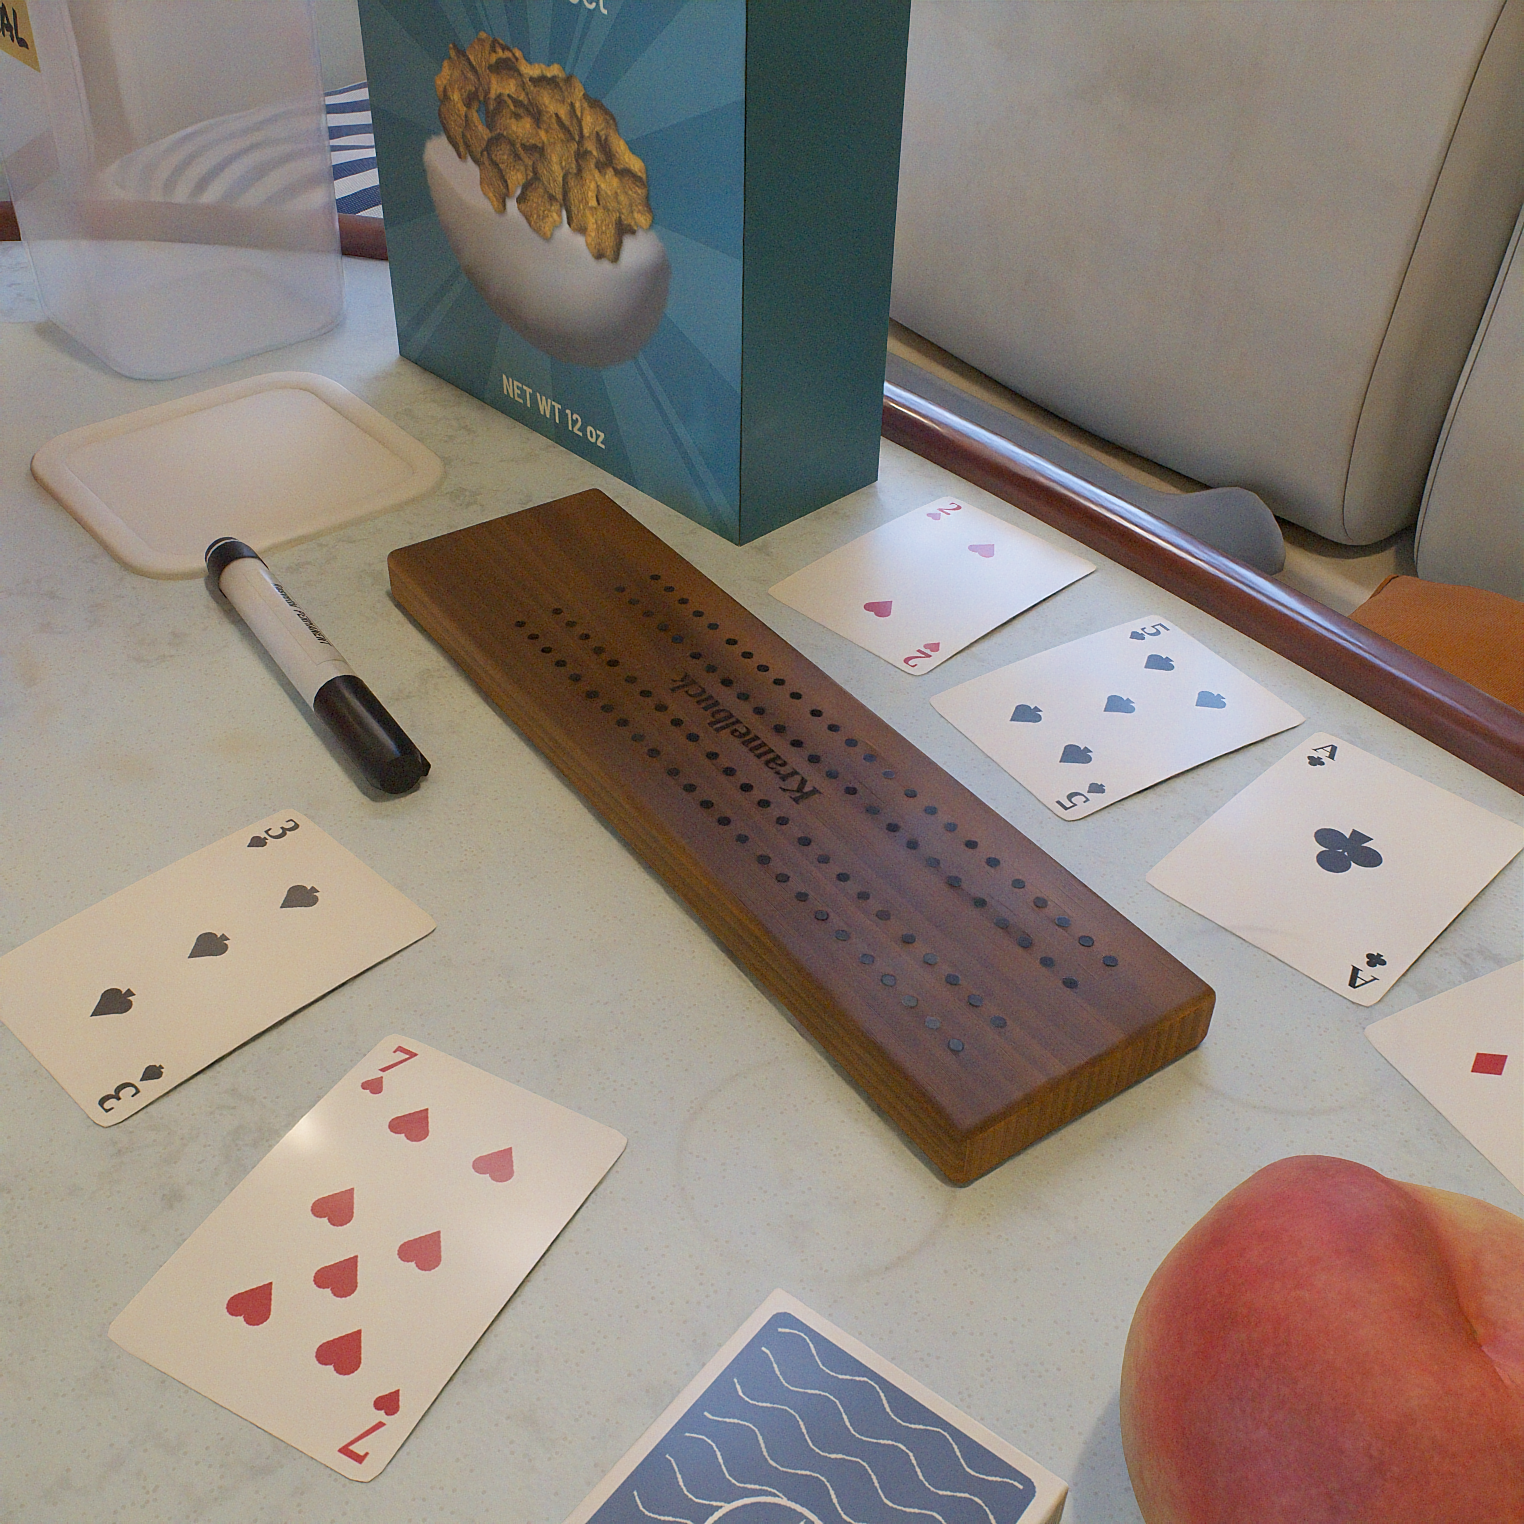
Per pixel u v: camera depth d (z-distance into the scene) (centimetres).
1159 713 48.4
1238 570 52.5
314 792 45.1
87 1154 35.7
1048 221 113.7
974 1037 36.5
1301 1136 36.8
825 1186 35.5
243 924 41.0
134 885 41.9
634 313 54.1
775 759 43.8
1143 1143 36.5
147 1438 30.8
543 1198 34.9
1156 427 113.3
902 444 60.8
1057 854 43.8
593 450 59.0
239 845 43.2
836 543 55.6
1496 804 45.7
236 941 40.5
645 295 53.3
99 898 41.8
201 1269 33.4
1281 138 99.2
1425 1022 39.3
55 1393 31.4
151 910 41.2
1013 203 115.5
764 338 51.5
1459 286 97.0
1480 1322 25.3
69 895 41.8
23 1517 29.6
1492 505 95.3
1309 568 109.2
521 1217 34.5
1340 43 94.7
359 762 44.7
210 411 61.7
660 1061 38.0
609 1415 31.3
